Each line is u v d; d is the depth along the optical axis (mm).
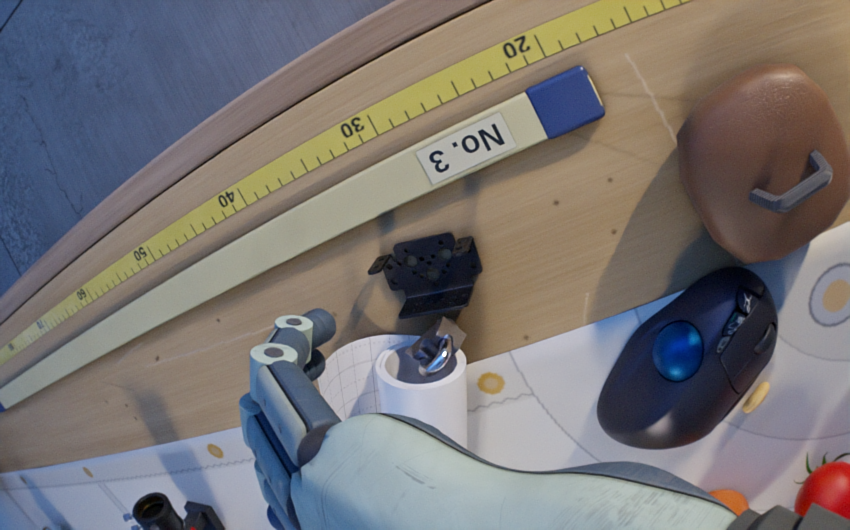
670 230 281
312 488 99
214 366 400
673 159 265
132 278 383
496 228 304
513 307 322
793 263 269
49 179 1386
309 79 291
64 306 421
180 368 411
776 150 212
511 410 354
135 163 1287
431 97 280
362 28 272
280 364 133
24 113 1309
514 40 258
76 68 1206
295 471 119
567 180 283
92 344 422
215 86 1151
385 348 352
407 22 266
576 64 257
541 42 256
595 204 285
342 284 341
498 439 367
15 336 470
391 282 330
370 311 345
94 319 416
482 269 315
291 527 126
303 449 106
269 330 371
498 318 327
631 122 262
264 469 128
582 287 307
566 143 275
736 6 221
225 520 499
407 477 92
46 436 543
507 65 265
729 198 232
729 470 339
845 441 307
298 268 344
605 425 327
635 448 347
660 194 274
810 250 263
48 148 1339
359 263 332
